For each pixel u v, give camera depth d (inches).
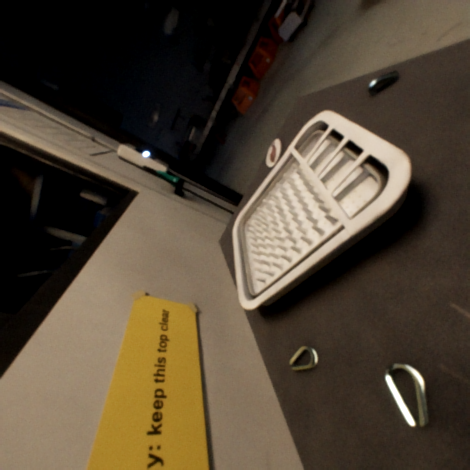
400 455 8.00
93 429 9.56
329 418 10.62
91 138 58.18
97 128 78.50
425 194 10.39
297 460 13.09
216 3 161.16
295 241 15.00
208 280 26.30
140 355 13.46
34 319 12.91
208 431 11.90
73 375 10.89
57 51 225.17
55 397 9.82
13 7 169.82
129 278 19.24
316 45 97.81
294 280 13.77
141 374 12.51
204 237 38.96
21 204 113.37
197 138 196.47
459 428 7.03
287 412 12.79
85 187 41.46
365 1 74.38
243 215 23.04
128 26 229.50
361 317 10.98
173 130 286.53
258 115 139.79
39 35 210.62
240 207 31.48
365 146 11.06
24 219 46.16
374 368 9.70
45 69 229.27
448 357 7.81
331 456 9.97
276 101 118.68
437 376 7.89
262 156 108.00
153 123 276.81
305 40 112.53
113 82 248.11
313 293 14.21
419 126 11.86
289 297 16.04
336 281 13.01
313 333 13.14
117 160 54.77
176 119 281.37
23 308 13.12
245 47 174.37
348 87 18.79
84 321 13.63
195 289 23.17
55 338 11.92
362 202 11.62
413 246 10.05
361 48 66.78
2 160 88.67
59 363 11.02
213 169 210.16
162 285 20.82
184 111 279.34
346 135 12.64
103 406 10.44
